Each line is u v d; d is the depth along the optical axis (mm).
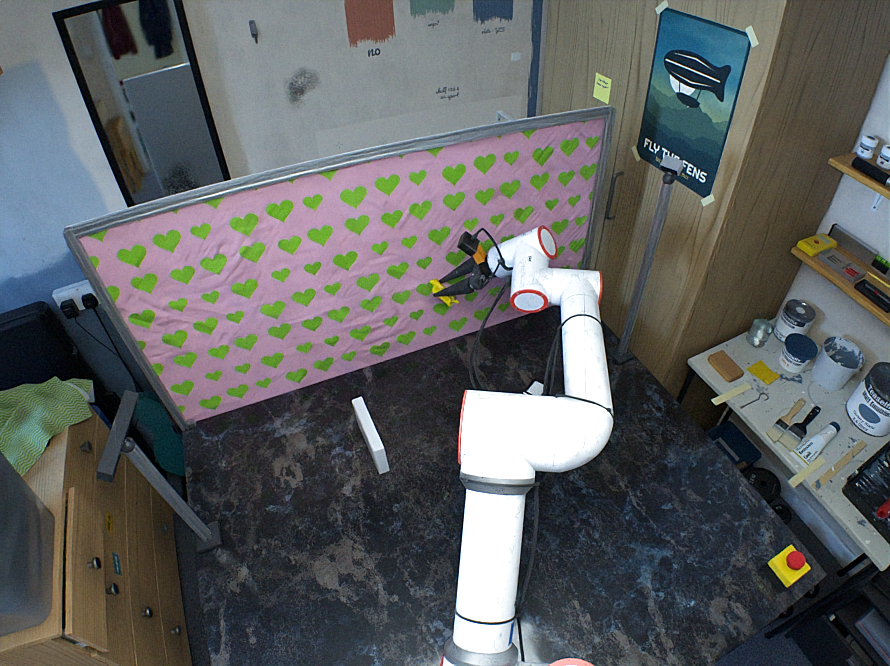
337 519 1100
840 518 1130
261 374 1294
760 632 1536
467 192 1208
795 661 1441
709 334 1573
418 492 1150
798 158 1187
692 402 1884
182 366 1171
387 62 1493
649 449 1217
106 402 1663
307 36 1346
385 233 1185
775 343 1602
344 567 1018
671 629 899
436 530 1080
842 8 914
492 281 1435
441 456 1221
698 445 1219
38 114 1139
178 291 1047
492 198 1250
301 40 1346
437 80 1598
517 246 1105
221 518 1094
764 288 1555
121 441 754
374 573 1009
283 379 1338
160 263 989
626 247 1610
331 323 1287
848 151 1281
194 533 1052
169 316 1074
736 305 1534
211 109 1357
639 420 1283
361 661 876
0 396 1192
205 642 1560
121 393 1810
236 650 880
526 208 1316
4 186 1198
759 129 1049
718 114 1111
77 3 1030
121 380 1776
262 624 922
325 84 1457
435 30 1487
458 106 1689
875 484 1154
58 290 1447
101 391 1649
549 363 909
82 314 1548
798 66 973
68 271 1440
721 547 1019
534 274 1040
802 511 1831
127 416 789
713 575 974
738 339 1621
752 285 1501
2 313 1348
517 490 716
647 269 1232
